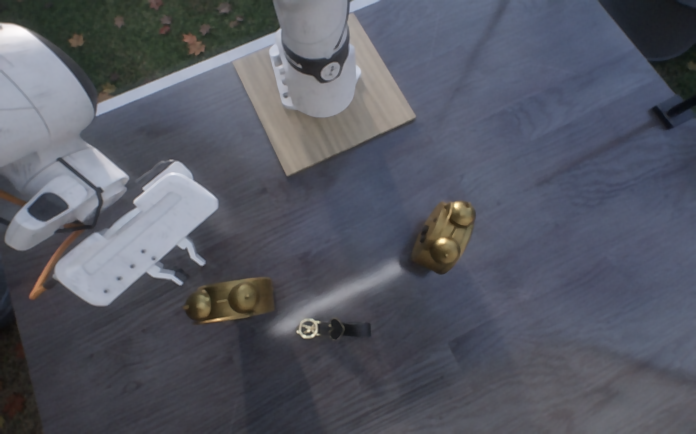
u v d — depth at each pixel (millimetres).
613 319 522
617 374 503
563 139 596
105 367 505
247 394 496
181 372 504
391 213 563
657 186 575
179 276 397
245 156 589
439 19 659
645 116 607
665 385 499
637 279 537
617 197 570
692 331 518
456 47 643
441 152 590
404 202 568
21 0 1554
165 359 508
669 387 498
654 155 589
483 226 558
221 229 557
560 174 580
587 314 524
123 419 488
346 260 544
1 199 570
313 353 510
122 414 490
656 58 1467
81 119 280
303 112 596
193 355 509
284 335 516
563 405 493
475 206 566
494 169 583
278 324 520
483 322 521
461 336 516
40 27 1522
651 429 485
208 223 559
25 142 245
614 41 646
